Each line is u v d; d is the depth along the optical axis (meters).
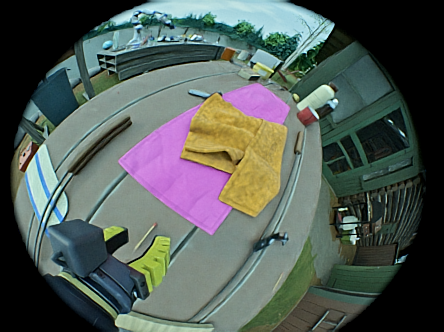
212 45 1.256
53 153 0.093
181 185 0.182
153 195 0.166
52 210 0.072
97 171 0.139
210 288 0.144
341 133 1.069
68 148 0.115
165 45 0.764
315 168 0.359
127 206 0.146
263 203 0.203
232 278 0.157
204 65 0.341
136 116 0.188
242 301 0.148
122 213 0.140
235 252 0.182
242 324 0.115
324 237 1.408
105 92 0.169
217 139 0.222
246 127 0.236
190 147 0.182
